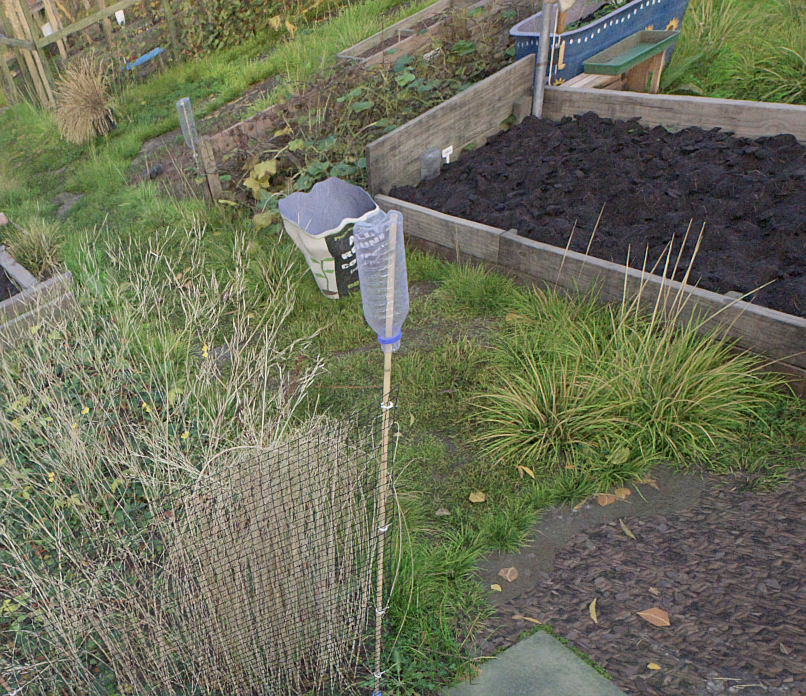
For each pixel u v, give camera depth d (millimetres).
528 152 3312
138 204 5525
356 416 2915
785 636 1762
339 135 4667
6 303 4670
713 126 2913
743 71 3458
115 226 5438
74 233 5412
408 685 1846
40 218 5980
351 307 3365
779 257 2278
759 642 1774
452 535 2326
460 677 1992
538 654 1958
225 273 4160
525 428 2498
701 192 2586
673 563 1994
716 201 2537
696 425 2200
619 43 3513
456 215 3171
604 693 1825
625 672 1843
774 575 1871
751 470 2085
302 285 3756
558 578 2092
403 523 2396
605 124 3246
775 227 2268
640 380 2433
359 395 2988
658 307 2452
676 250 2481
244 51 7433
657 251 2519
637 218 2675
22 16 7973
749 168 2614
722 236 2413
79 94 6769
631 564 2038
